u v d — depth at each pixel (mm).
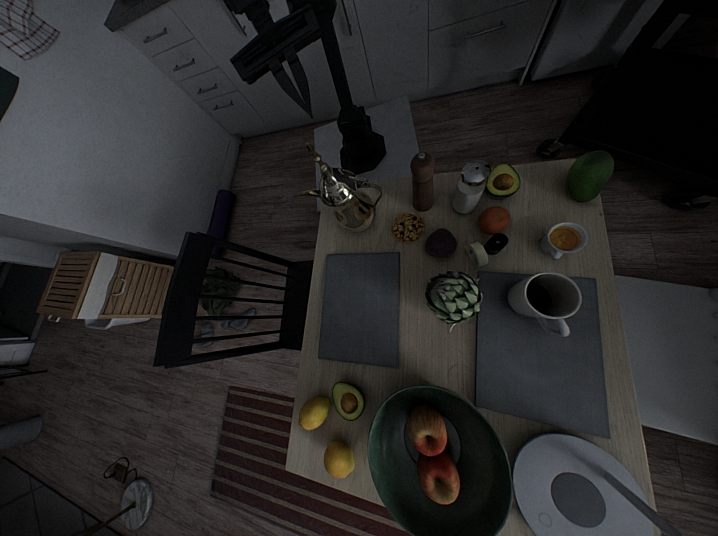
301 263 961
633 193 1030
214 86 1462
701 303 560
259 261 1620
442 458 373
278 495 1183
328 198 439
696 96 886
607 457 343
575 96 1217
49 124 1008
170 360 537
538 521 347
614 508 328
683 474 787
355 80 1379
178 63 1364
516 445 390
